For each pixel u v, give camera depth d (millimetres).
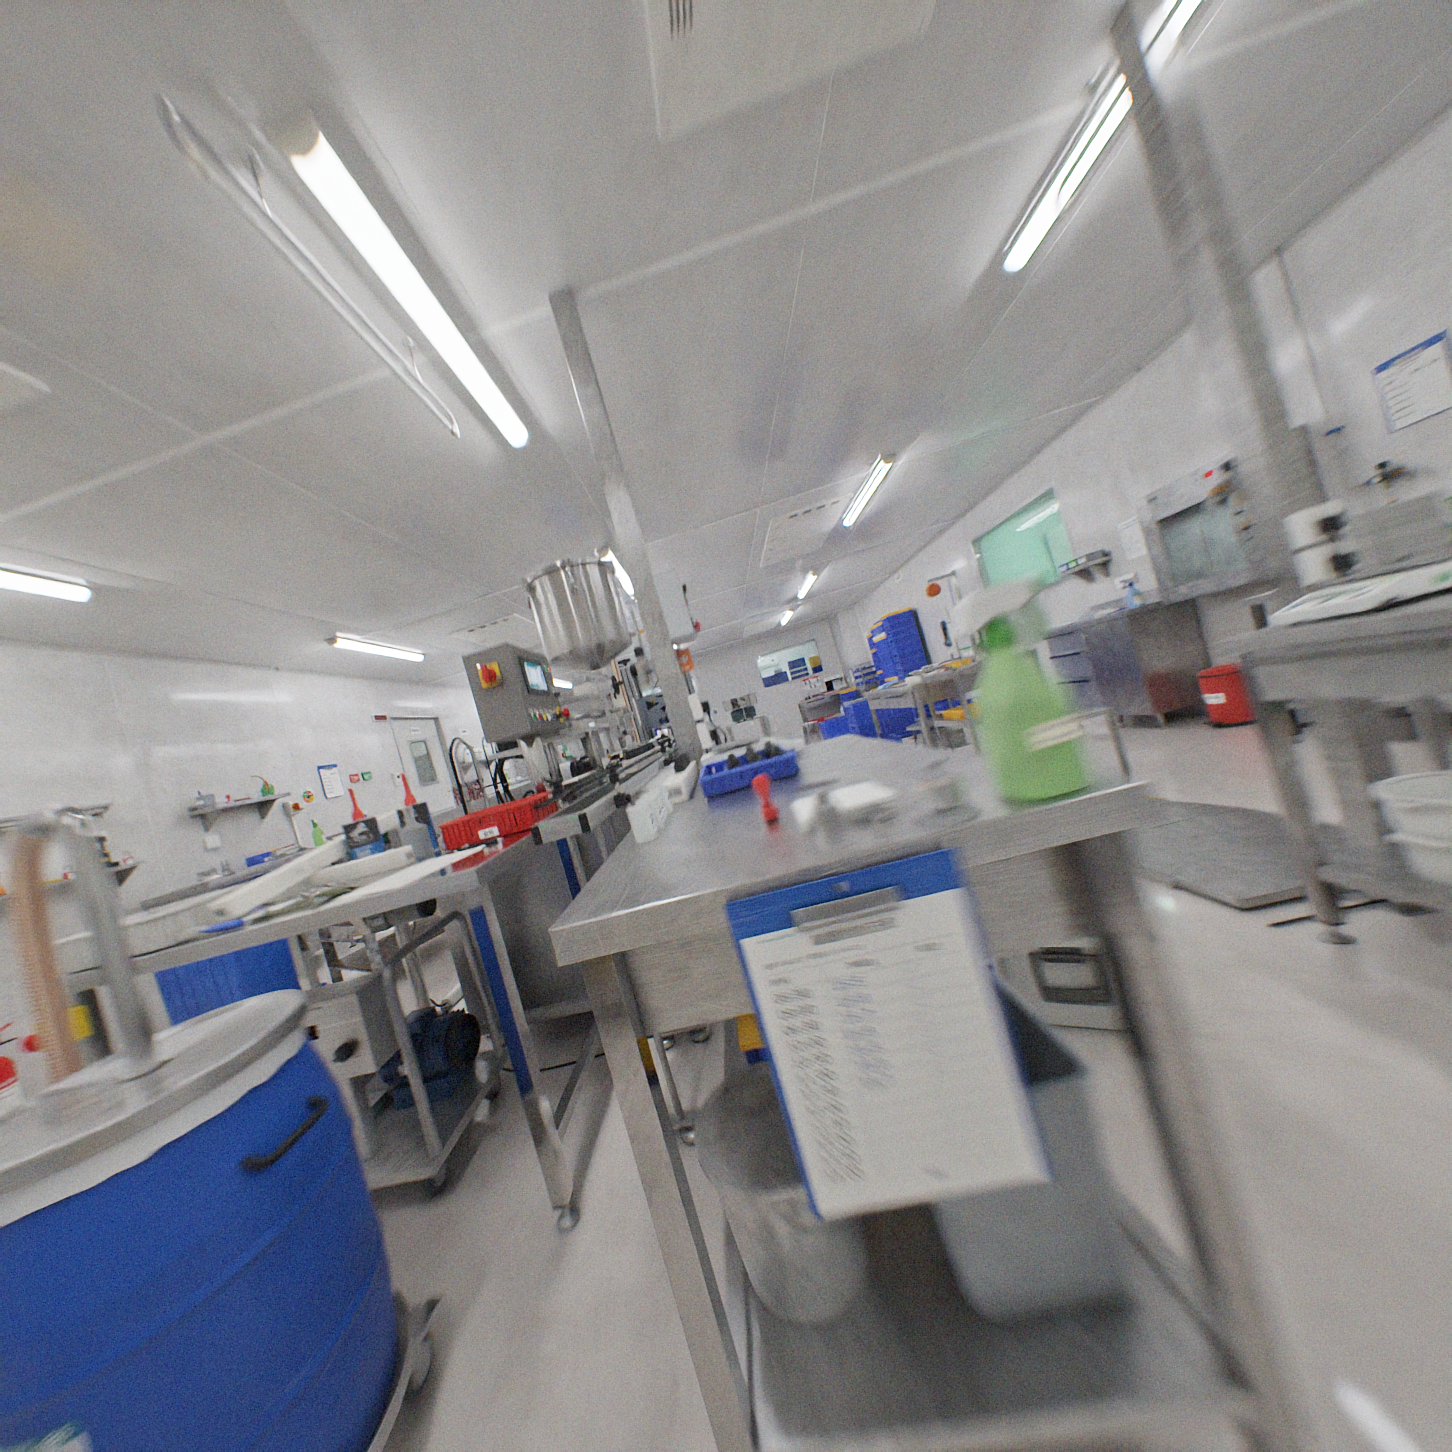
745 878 492
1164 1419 472
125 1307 536
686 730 1611
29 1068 2397
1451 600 898
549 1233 1031
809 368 2376
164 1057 735
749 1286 662
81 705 2984
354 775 4916
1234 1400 465
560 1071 1560
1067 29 1303
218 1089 635
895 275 1959
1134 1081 999
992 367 2824
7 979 2408
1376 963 1112
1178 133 1259
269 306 1422
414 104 1096
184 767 3442
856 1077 464
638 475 2899
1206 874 1556
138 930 1127
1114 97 1481
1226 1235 463
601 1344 812
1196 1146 464
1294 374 2569
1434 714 1251
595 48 1089
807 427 2901
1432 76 1754
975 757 731
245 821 3749
